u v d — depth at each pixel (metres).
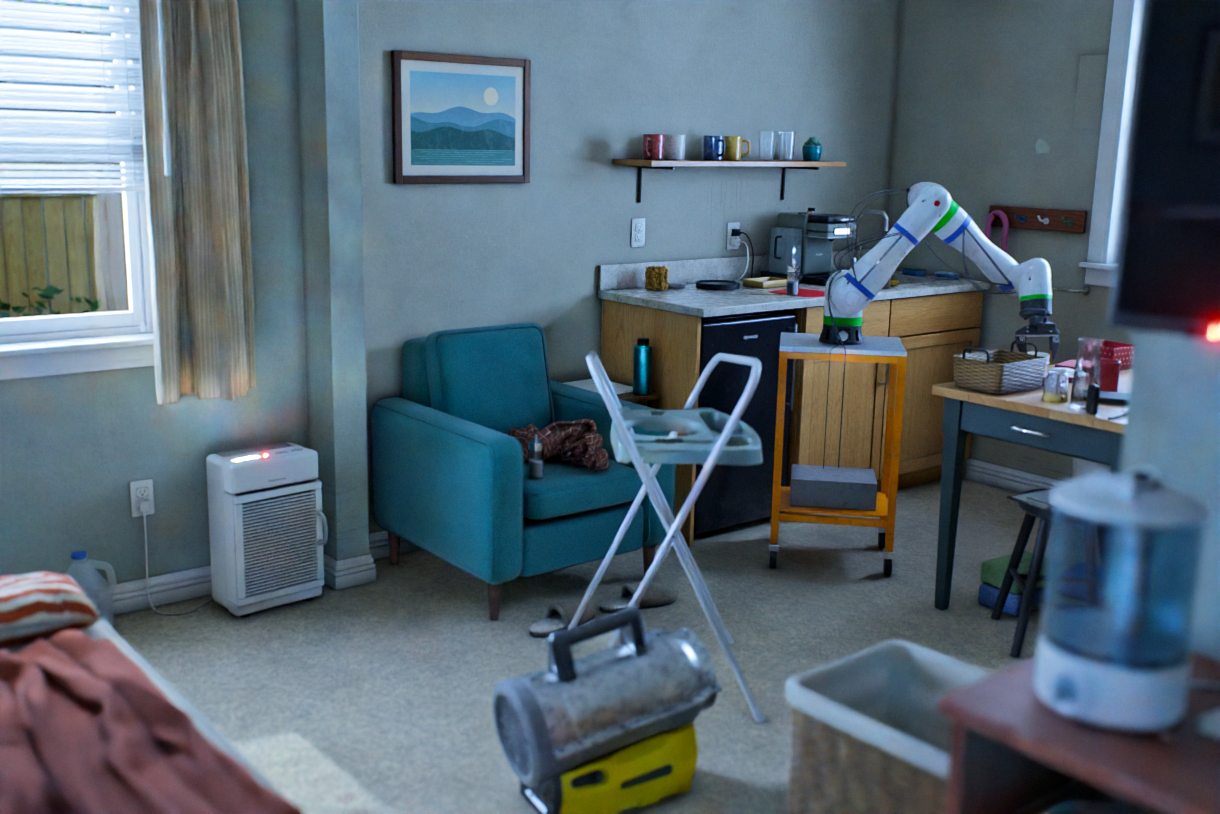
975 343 5.578
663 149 4.797
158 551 3.999
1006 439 3.851
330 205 3.948
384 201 4.285
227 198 3.781
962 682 2.323
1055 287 5.233
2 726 2.137
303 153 4.037
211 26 3.691
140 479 3.922
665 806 2.878
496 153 4.517
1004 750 1.748
